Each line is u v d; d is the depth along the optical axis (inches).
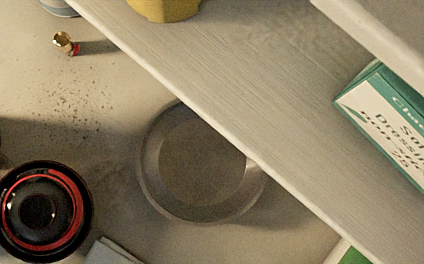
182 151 43.45
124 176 43.44
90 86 43.81
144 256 43.10
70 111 43.67
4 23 44.01
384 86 18.00
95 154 43.50
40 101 43.69
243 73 23.47
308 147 23.33
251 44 23.55
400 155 21.75
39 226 39.64
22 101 43.67
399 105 18.22
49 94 43.73
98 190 43.34
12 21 44.03
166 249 43.15
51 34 44.01
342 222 23.16
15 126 43.55
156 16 22.66
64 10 42.13
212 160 43.45
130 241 43.15
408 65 9.37
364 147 23.36
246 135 23.32
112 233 43.17
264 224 43.37
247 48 23.54
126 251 42.86
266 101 23.42
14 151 43.43
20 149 43.45
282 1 23.68
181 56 23.48
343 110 22.94
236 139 23.31
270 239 43.31
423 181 21.97
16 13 44.07
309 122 23.39
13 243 40.12
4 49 43.89
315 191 23.22
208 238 43.25
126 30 23.51
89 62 43.92
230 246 43.23
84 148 43.52
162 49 23.48
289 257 43.25
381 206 23.23
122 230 43.19
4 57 43.85
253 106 23.40
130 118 43.71
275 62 23.52
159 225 43.25
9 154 43.41
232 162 43.46
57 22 44.07
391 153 22.38
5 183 40.76
